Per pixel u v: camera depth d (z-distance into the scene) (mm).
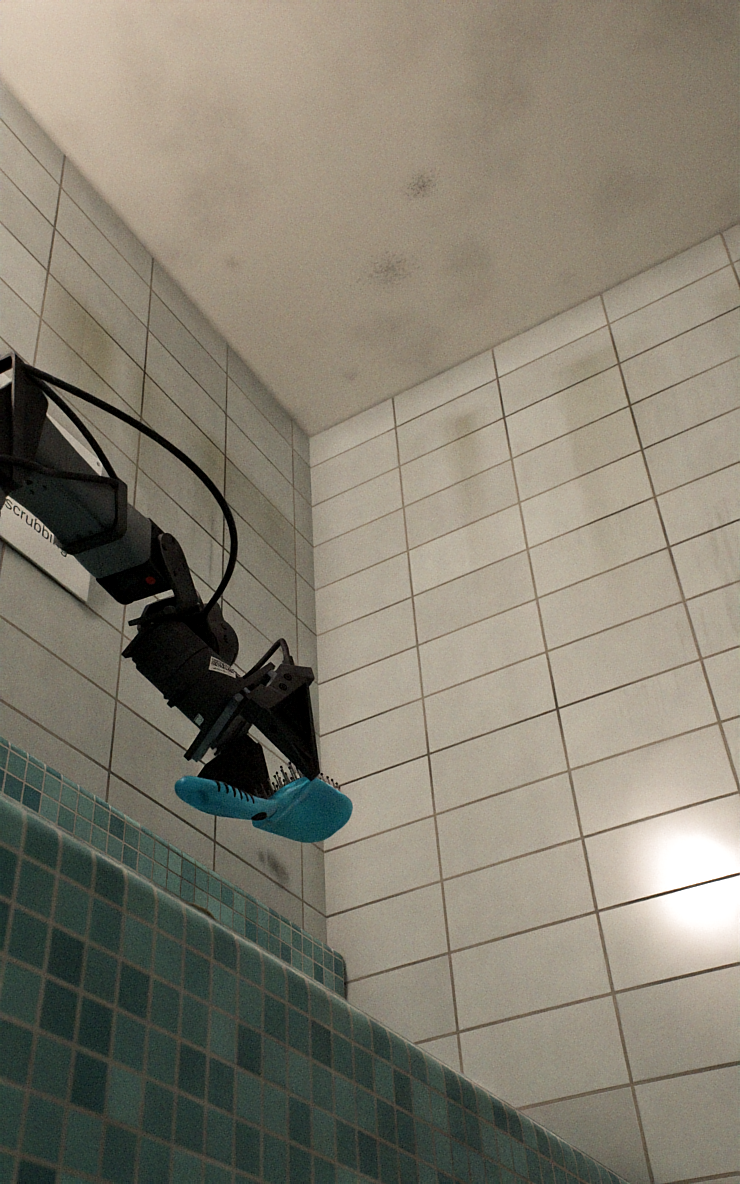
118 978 620
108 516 1081
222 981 695
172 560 1158
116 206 1951
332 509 2189
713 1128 1328
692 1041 1382
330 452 2279
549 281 2090
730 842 1476
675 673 1637
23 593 1393
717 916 1438
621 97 1856
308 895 1702
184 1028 652
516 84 1832
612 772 1606
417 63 1801
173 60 1784
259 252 2021
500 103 1852
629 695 1655
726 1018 1376
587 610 1767
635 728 1623
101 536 1086
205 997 677
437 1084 877
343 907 1716
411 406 2226
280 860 1669
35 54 1774
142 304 1925
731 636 1623
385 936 1656
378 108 1848
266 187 1935
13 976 560
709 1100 1343
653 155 1929
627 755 1608
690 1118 1344
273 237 2001
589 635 1742
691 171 1953
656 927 1468
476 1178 878
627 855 1534
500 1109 952
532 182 1950
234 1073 676
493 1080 1475
